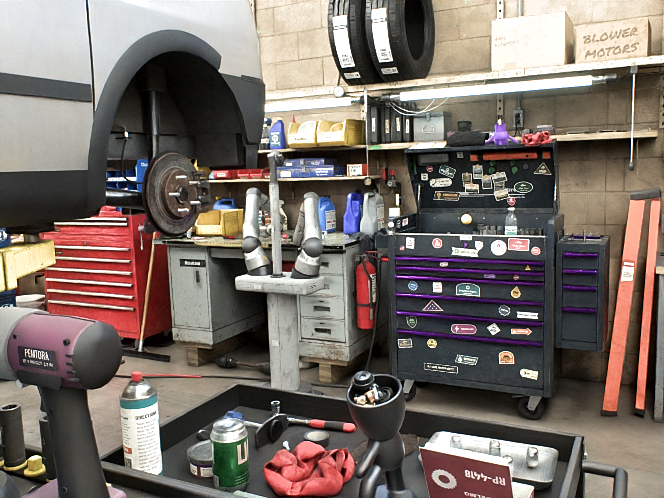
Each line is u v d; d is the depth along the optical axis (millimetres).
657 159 3703
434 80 3781
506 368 3419
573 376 4085
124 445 1148
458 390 3952
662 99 3632
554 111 3929
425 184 3956
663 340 3309
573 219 3959
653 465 2907
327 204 4592
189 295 4524
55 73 1543
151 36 1835
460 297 3468
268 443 1321
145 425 1136
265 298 5110
